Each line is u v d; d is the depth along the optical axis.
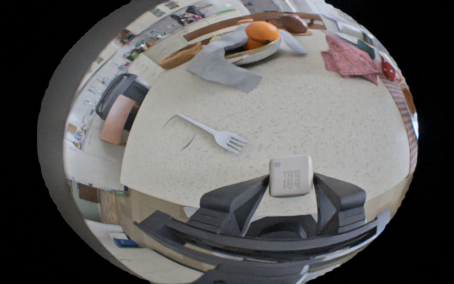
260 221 0.298
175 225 0.058
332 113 0.200
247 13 1.309
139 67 1.827
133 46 1.911
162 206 1.180
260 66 0.325
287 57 0.302
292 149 0.212
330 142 0.186
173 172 0.296
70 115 0.980
